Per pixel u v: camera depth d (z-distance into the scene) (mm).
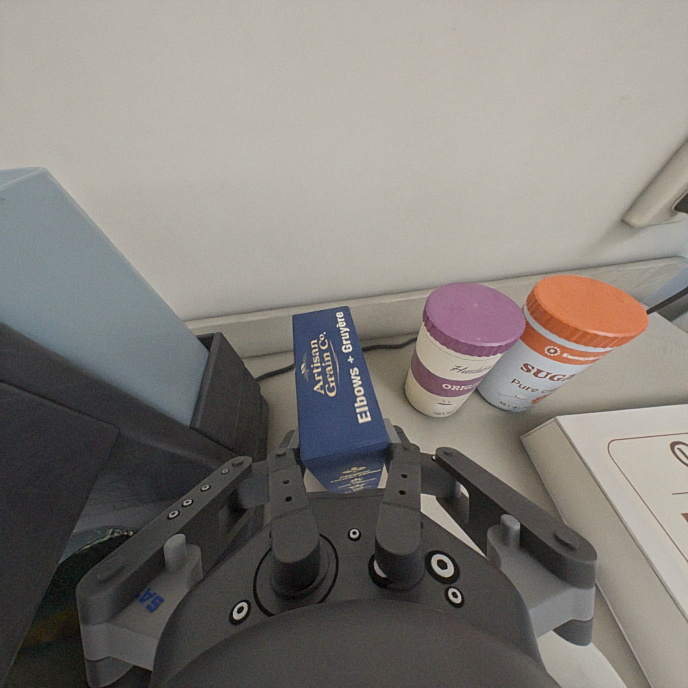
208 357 211
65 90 171
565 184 277
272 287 329
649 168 277
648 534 183
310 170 230
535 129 231
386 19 168
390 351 404
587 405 327
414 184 254
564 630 61
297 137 210
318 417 118
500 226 307
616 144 252
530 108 218
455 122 218
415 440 308
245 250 283
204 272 297
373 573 56
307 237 281
